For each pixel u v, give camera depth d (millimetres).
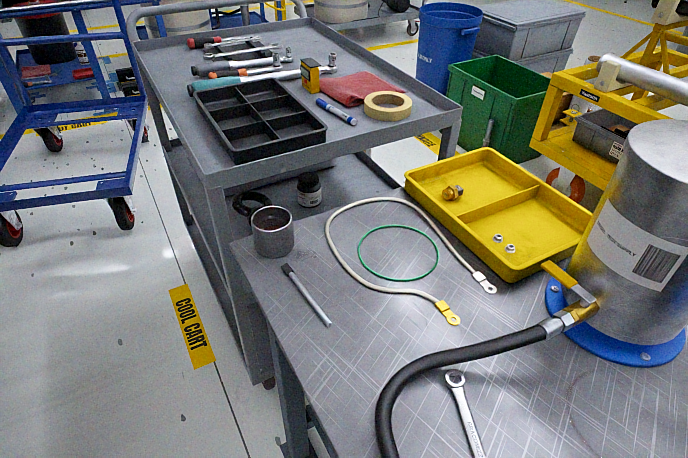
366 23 3796
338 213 829
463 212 834
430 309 663
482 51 2844
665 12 1651
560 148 2025
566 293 639
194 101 1081
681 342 615
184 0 3059
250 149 841
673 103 1763
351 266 729
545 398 557
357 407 545
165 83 1161
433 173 909
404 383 552
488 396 558
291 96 1021
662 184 460
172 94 1110
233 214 1285
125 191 1823
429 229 803
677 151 481
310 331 630
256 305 1460
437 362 566
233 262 940
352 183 1412
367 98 1049
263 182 1374
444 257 748
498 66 2600
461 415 532
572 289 578
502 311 661
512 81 2544
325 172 1458
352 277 710
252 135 943
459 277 713
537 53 2784
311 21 1542
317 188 1280
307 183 1259
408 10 4037
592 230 575
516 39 2615
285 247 736
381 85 1148
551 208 844
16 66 3066
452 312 659
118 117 2357
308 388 563
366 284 692
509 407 547
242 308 1039
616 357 596
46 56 3114
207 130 971
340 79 1163
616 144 1894
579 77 1930
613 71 1689
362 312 657
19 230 1926
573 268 623
